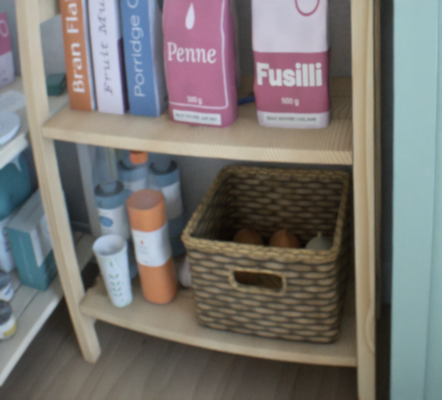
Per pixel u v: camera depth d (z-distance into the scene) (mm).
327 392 987
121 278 944
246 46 1172
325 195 1161
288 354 899
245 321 919
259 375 1021
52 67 1219
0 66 1103
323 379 1022
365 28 780
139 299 987
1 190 989
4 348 752
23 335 813
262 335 922
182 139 847
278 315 912
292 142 847
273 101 893
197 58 875
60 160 1266
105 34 909
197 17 870
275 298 905
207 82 881
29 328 840
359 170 819
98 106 938
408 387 778
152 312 956
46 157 873
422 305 746
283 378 1019
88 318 965
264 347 905
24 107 997
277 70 882
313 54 873
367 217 832
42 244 988
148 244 956
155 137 849
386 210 1219
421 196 715
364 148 812
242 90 1068
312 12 870
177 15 877
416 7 671
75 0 902
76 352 971
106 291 989
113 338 1050
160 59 945
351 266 1150
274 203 1173
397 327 756
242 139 855
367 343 878
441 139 708
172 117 912
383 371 1045
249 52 1174
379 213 1152
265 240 1192
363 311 865
